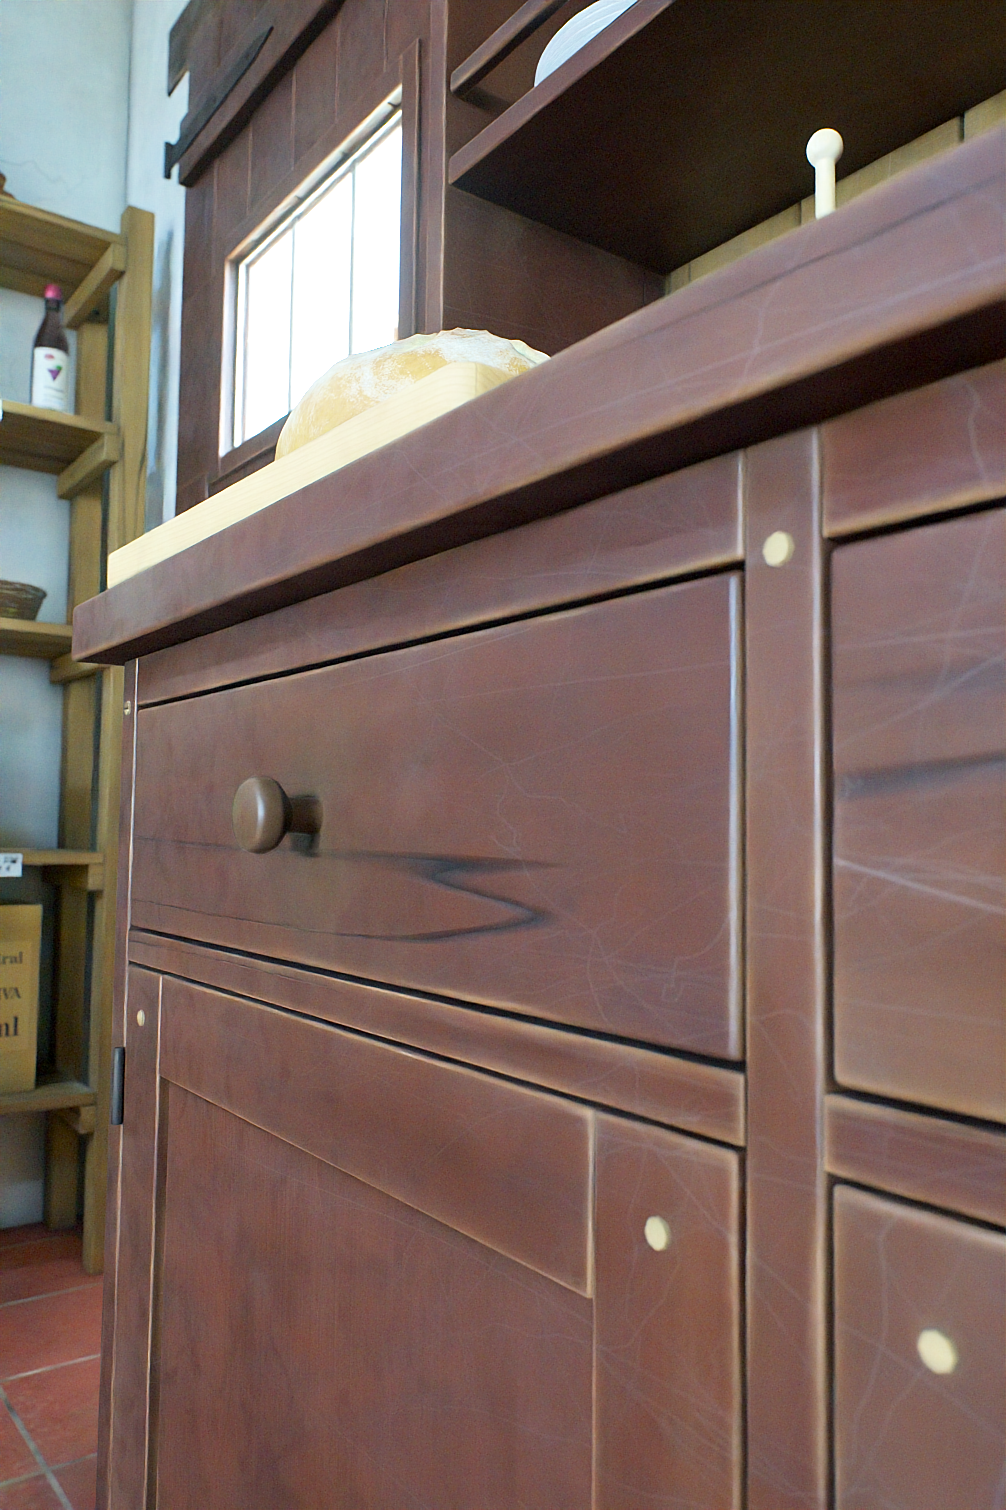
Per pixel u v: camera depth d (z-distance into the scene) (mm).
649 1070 308
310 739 481
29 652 2049
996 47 674
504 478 333
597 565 335
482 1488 370
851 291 236
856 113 737
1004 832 229
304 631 491
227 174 1740
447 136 826
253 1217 519
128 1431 616
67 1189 2067
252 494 495
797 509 276
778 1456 267
